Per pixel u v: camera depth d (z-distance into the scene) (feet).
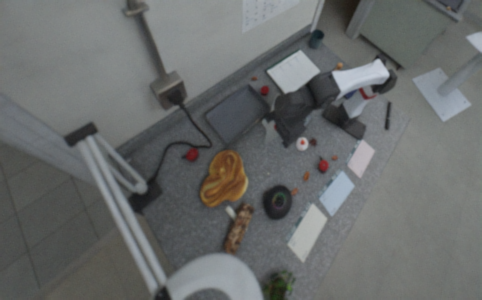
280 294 1.978
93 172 1.385
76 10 1.427
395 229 4.908
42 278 3.440
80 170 2.202
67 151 1.944
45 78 1.525
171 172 2.545
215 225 2.345
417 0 6.489
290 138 2.159
